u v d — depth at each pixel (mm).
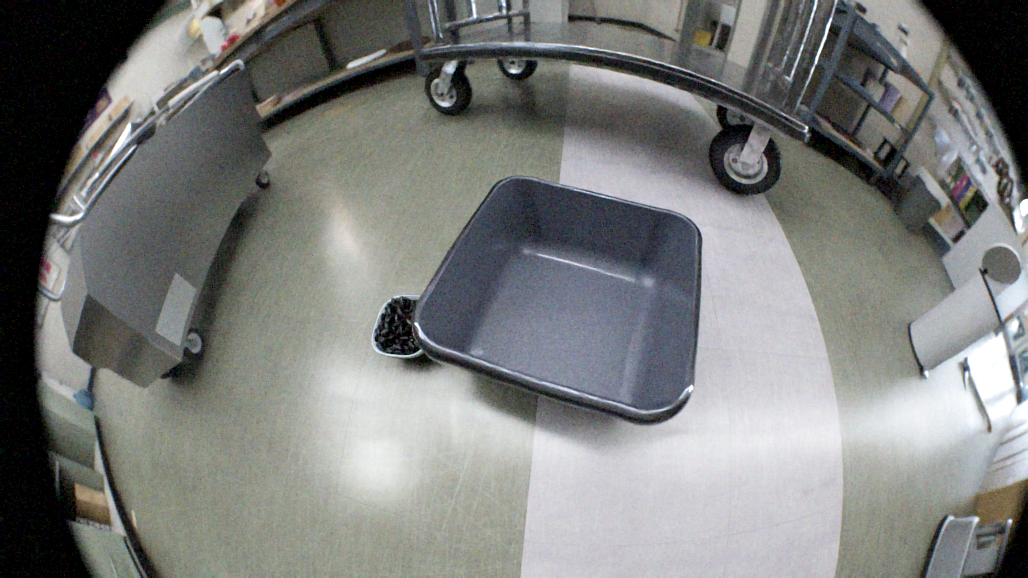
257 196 755
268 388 422
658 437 392
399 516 346
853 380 407
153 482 264
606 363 436
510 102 855
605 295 485
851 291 506
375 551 320
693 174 654
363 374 436
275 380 429
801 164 783
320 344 460
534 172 639
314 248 569
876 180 810
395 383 429
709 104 953
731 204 607
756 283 503
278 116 1501
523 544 335
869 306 488
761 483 350
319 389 424
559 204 433
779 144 841
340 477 364
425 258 531
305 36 925
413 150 724
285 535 309
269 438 381
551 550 331
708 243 544
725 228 567
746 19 699
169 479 290
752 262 527
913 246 674
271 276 543
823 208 654
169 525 227
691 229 364
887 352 429
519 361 440
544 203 440
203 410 390
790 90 303
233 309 509
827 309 480
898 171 821
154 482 265
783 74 346
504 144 705
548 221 470
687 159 688
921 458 290
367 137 816
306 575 283
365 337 464
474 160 672
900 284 536
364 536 328
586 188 610
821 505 316
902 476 290
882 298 502
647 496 358
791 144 871
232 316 500
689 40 1587
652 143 717
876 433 351
